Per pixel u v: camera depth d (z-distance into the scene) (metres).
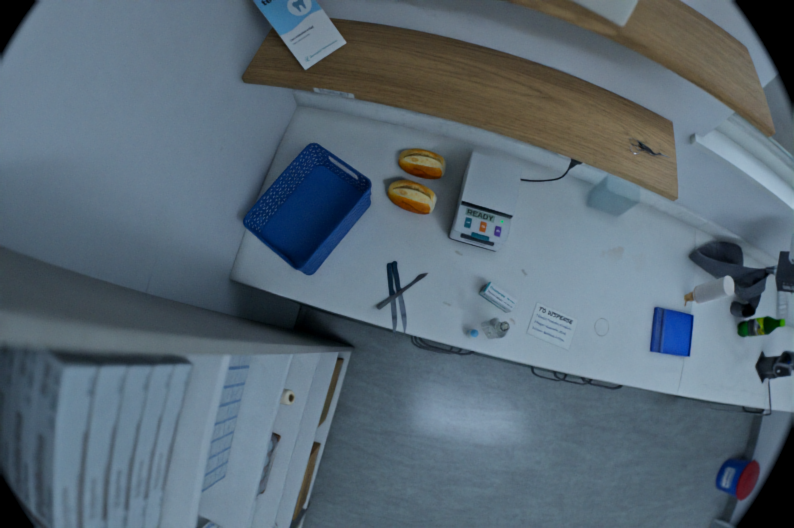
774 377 0.792
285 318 1.603
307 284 0.975
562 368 0.913
